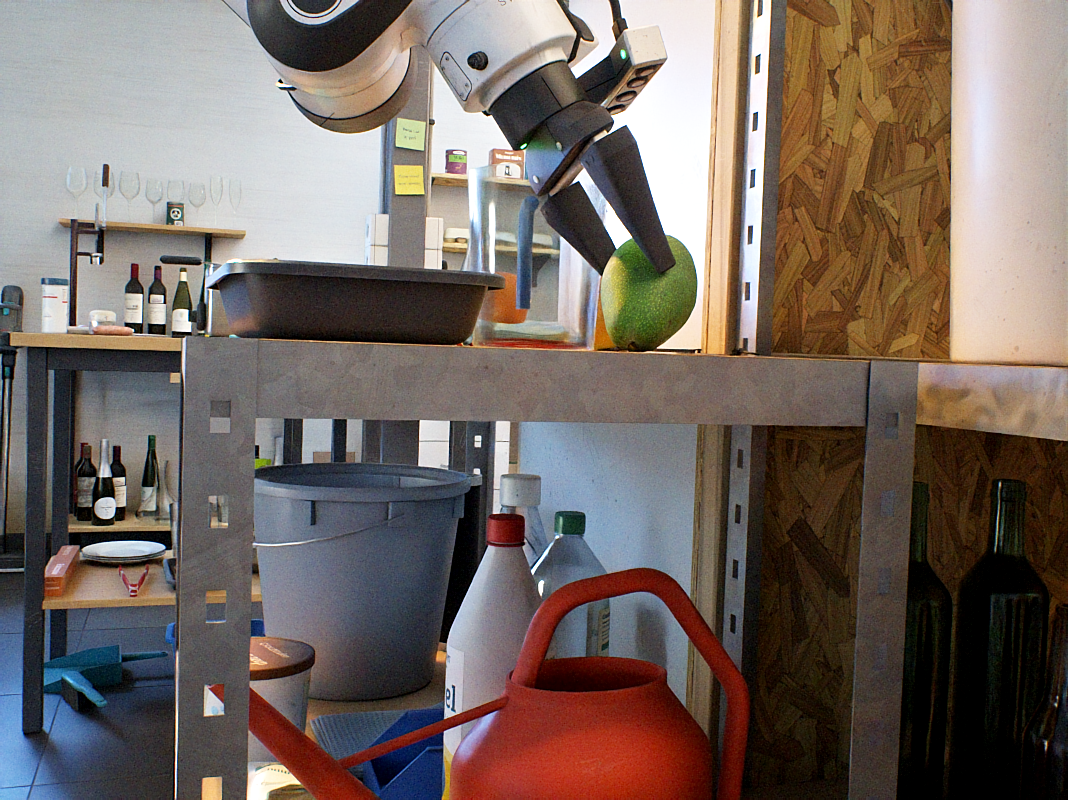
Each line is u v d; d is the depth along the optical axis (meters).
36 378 2.396
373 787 0.979
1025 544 1.152
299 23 0.659
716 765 1.008
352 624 1.286
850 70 1.055
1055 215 0.714
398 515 1.266
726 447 0.993
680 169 1.087
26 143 4.424
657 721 0.765
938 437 1.110
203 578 0.567
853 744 0.699
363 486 1.525
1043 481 1.155
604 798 0.725
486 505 1.655
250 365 0.569
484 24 0.671
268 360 0.573
